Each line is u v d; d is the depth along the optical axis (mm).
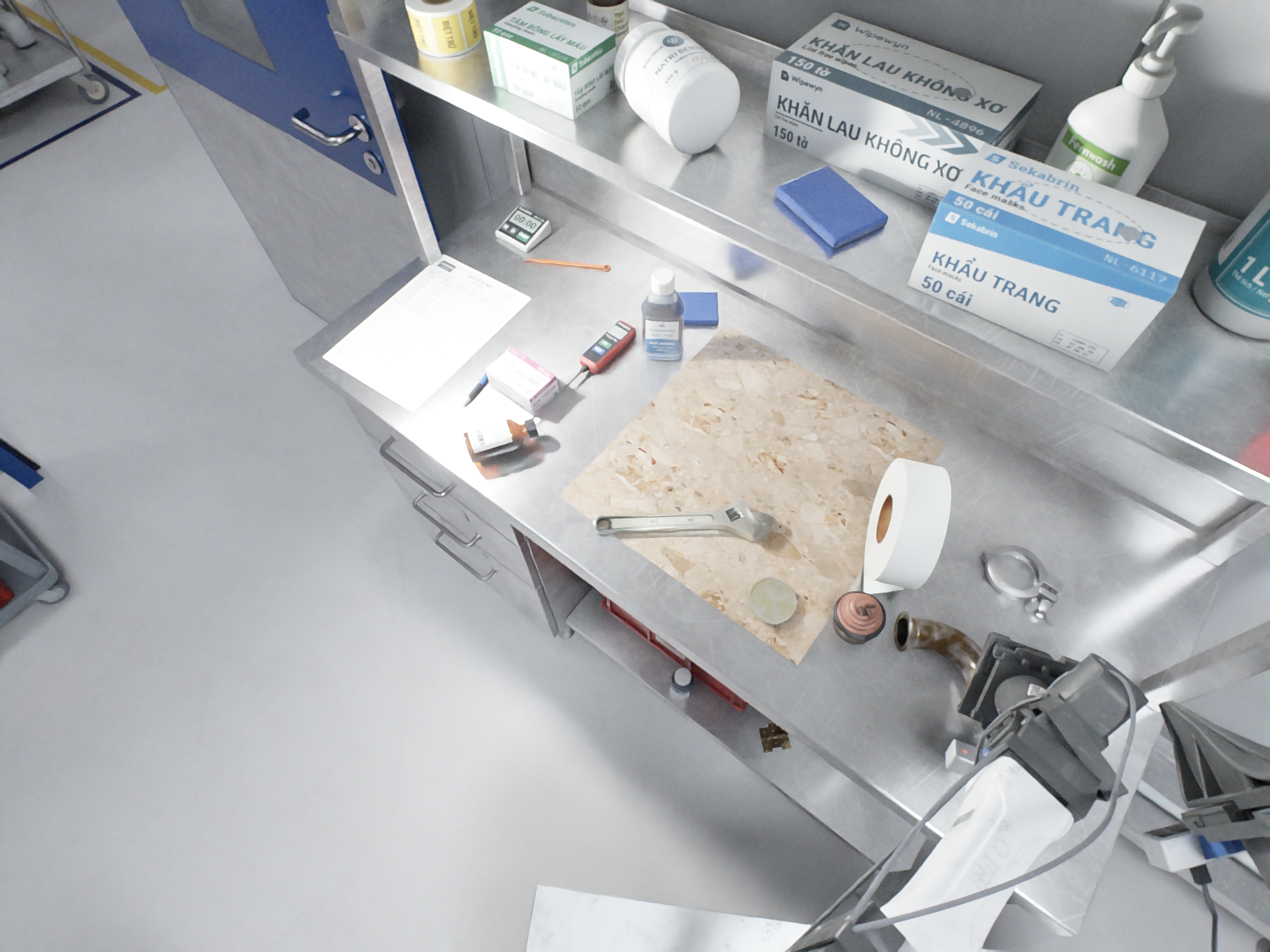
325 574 1956
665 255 1277
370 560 1975
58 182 2916
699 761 1678
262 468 2145
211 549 2006
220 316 2484
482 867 1574
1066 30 683
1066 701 622
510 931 1509
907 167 718
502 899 1540
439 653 1831
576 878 1558
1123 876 1529
